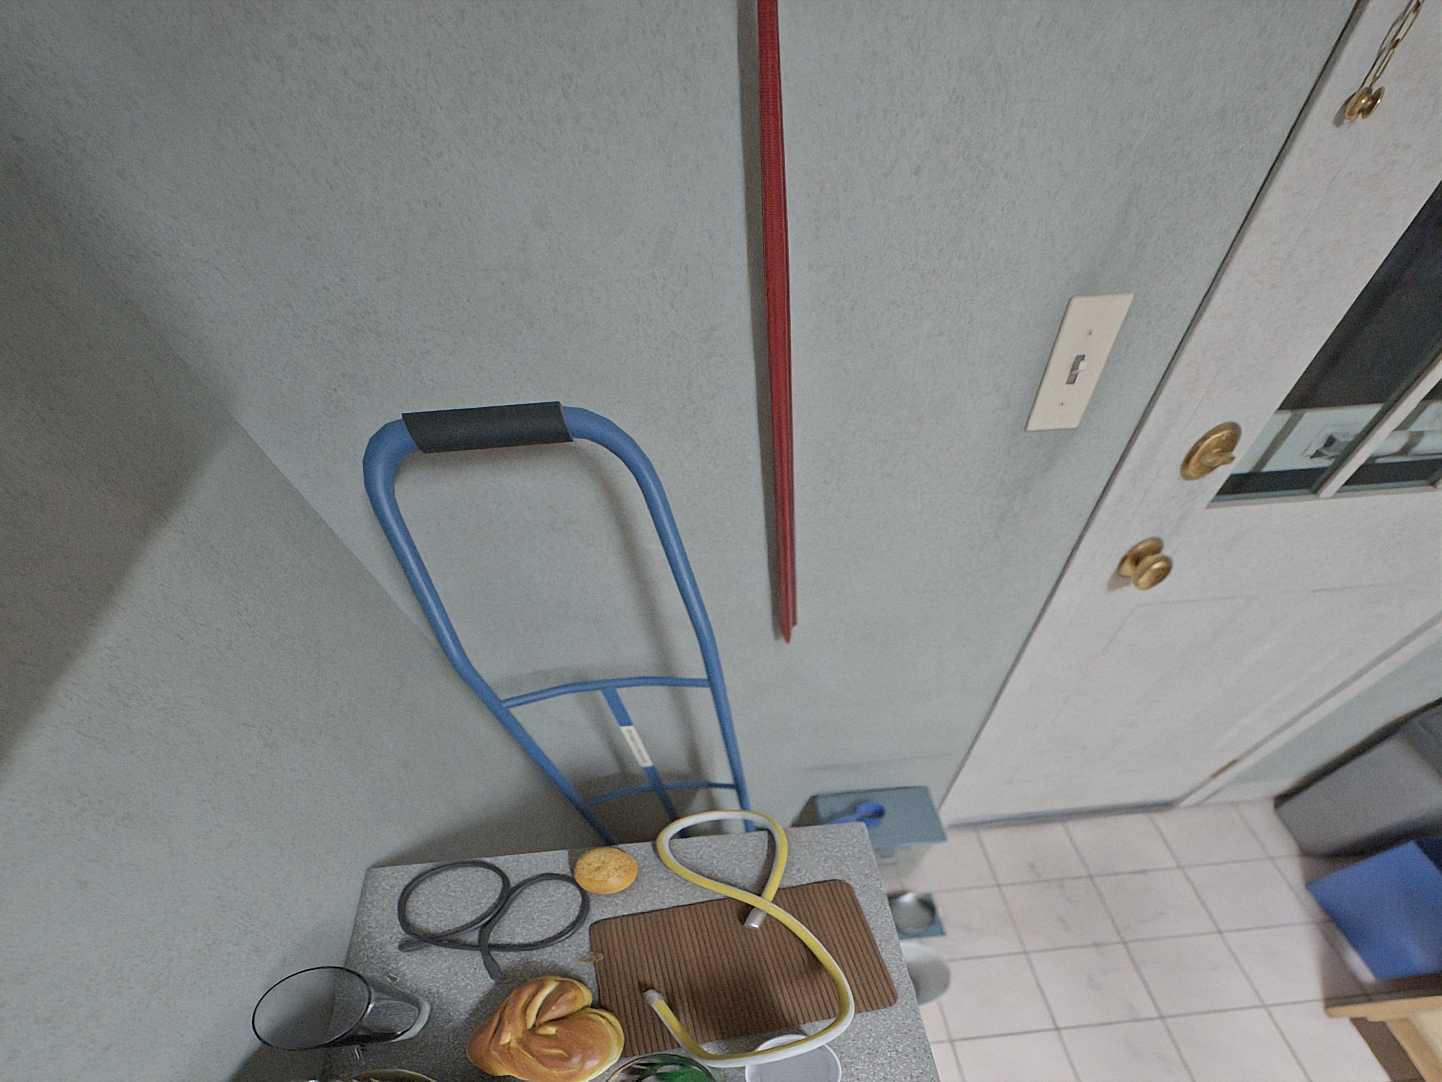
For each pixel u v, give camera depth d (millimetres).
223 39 344
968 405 584
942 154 418
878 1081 477
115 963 355
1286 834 1645
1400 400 636
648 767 916
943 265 477
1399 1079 1311
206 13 335
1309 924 1505
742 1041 495
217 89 360
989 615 872
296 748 529
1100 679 1067
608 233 439
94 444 399
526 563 703
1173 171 439
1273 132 425
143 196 398
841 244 459
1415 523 791
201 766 434
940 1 357
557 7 345
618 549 698
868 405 574
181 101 363
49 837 334
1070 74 390
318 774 550
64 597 364
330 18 341
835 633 874
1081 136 417
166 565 435
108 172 386
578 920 547
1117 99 402
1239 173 444
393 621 722
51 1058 316
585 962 533
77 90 355
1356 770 1421
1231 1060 1338
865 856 586
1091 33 375
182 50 346
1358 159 444
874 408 577
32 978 315
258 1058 437
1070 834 1657
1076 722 1204
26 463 356
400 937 549
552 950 540
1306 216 464
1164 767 1464
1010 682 1021
